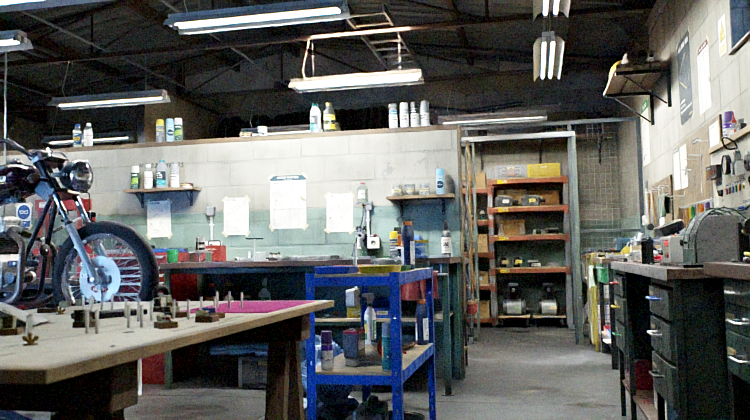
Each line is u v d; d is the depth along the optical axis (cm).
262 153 578.8
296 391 189.6
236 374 573.1
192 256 530.2
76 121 1088.5
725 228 244.7
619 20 735.8
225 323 138.2
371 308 388.7
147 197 599.0
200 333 123.1
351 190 560.9
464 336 543.8
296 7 474.4
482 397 463.2
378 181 556.7
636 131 714.8
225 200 583.1
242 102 1031.1
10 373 85.4
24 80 956.3
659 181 608.9
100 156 610.7
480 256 893.1
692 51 477.8
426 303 389.3
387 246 552.3
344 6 472.9
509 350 682.1
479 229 945.5
